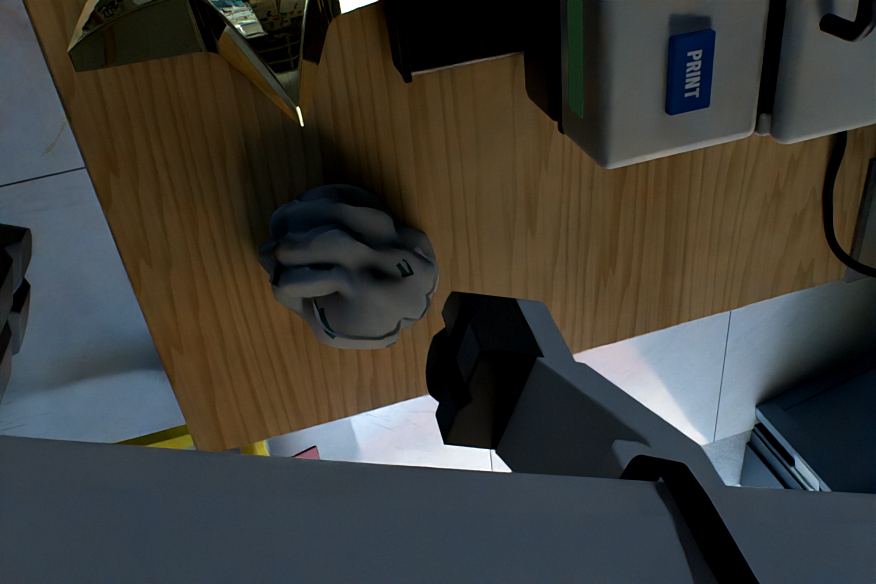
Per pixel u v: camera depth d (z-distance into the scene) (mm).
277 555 59
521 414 113
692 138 359
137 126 391
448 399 116
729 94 353
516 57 428
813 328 1940
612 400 105
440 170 451
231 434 509
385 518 65
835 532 81
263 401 502
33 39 1127
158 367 1475
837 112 357
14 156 1205
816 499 86
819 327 1944
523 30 398
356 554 61
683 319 569
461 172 456
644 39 327
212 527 59
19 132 1189
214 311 458
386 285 438
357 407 526
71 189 1256
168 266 435
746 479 2150
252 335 474
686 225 523
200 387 483
